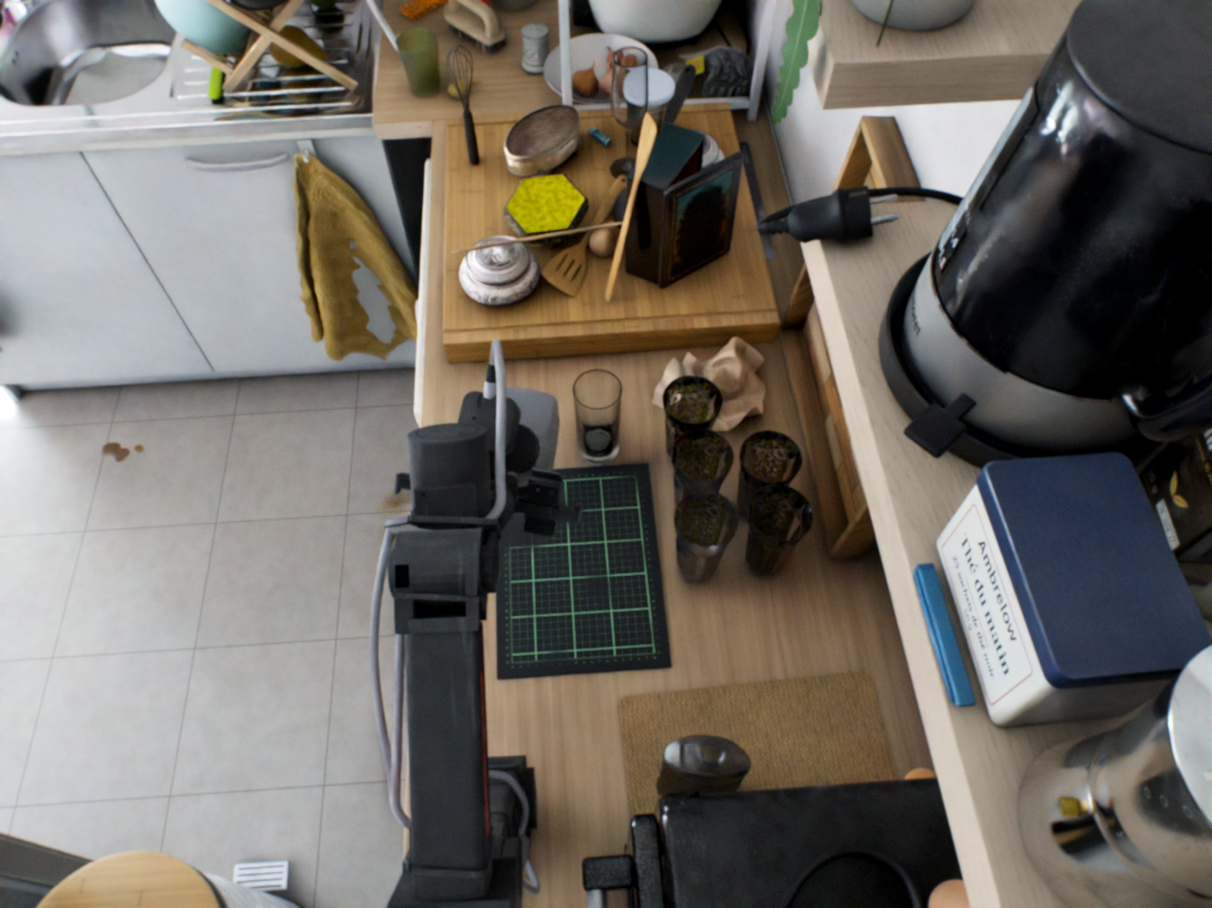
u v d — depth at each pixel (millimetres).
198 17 1673
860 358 604
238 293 2166
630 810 1054
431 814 626
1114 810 379
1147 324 451
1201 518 492
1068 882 420
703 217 1329
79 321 2212
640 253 1368
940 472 558
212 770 1969
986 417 539
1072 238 436
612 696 1124
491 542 662
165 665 2094
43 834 1903
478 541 639
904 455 564
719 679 1134
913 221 670
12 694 2061
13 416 2466
